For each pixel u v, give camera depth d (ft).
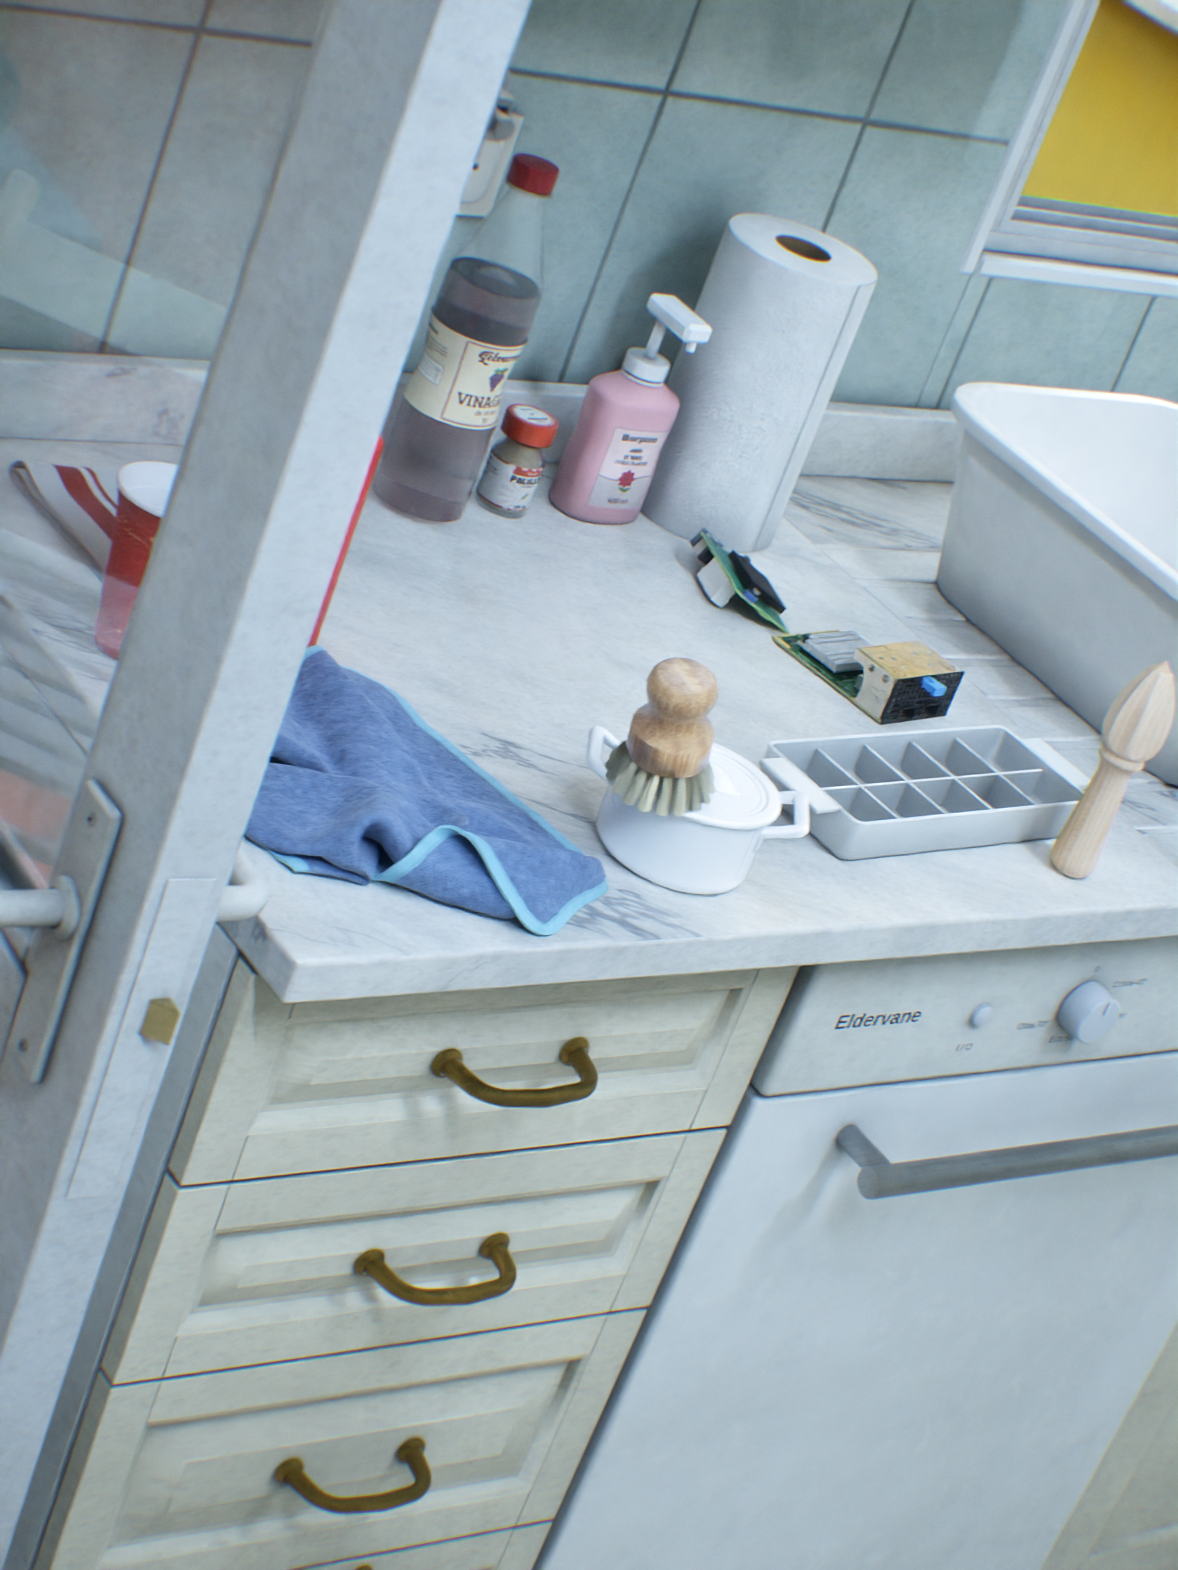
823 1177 7.280
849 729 7.469
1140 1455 8.978
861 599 8.161
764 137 8.101
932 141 8.422
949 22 8.215
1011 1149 7.344
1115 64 13.104
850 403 8.816
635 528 8.061
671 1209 7.074
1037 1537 8.871
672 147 7.958
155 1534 6.785
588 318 8.131
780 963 6.590
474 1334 6.953
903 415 8.859
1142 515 8.831
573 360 8.184
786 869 6.768
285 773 6.258
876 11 8.062
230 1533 6.911
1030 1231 7.905
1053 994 7.342
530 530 7.832
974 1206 7.698
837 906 6.703
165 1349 6.417
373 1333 6.753
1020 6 8.316
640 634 7.529
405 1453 7.034
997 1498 8.609
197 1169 6.166
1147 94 12.974
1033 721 7.870
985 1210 7.735
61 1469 6.561
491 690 7.020
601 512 7.974
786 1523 8.075
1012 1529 8.761
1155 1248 8.296
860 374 8.773
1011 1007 7.279
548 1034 6.520
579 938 6.235
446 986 6.076
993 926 6.923
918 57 8.227
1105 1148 7.504
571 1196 6.896
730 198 8.157
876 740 7.241
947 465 9.059
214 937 6.035
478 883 6.152
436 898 6.153
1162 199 12.932
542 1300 7.009
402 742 6.553
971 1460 8.408
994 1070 7.393
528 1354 7.096
